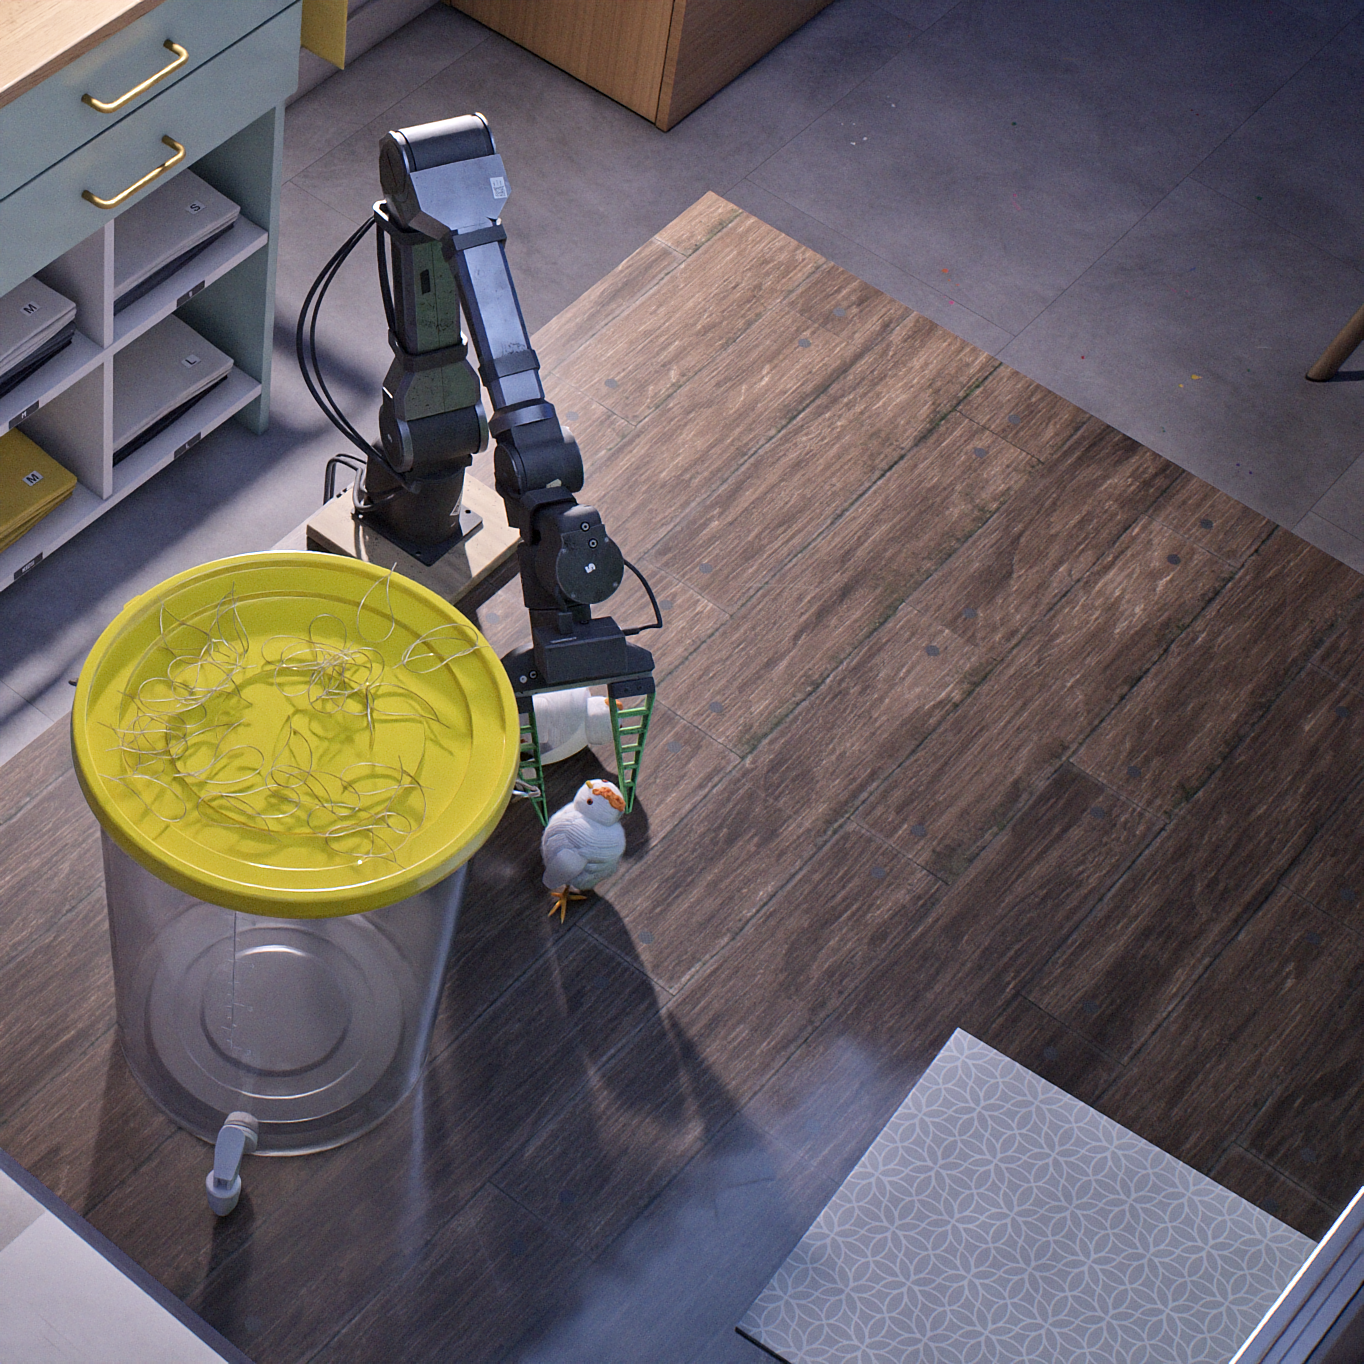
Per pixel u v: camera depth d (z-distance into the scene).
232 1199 2.447
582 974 2.645
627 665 2.585
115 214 3.738
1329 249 4.599
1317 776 2.791
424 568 2.938
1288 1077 2.573
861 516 3.007
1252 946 2.664
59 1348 3.129
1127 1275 2.442
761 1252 2.463
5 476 4.066
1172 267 4.569
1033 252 4.589
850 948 2.664
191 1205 2.491
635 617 2.918
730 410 3.104
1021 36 4.932
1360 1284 1.656
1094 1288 2.434
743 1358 2.399
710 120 4.785
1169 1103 2.556
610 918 2.685
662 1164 2.518
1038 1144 2.525
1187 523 3.003
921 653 2.890
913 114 4.799
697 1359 2.398
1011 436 3.082
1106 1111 2.551
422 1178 2.509
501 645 2.894
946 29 4.942
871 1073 2.578
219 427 4.332
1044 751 2.811
